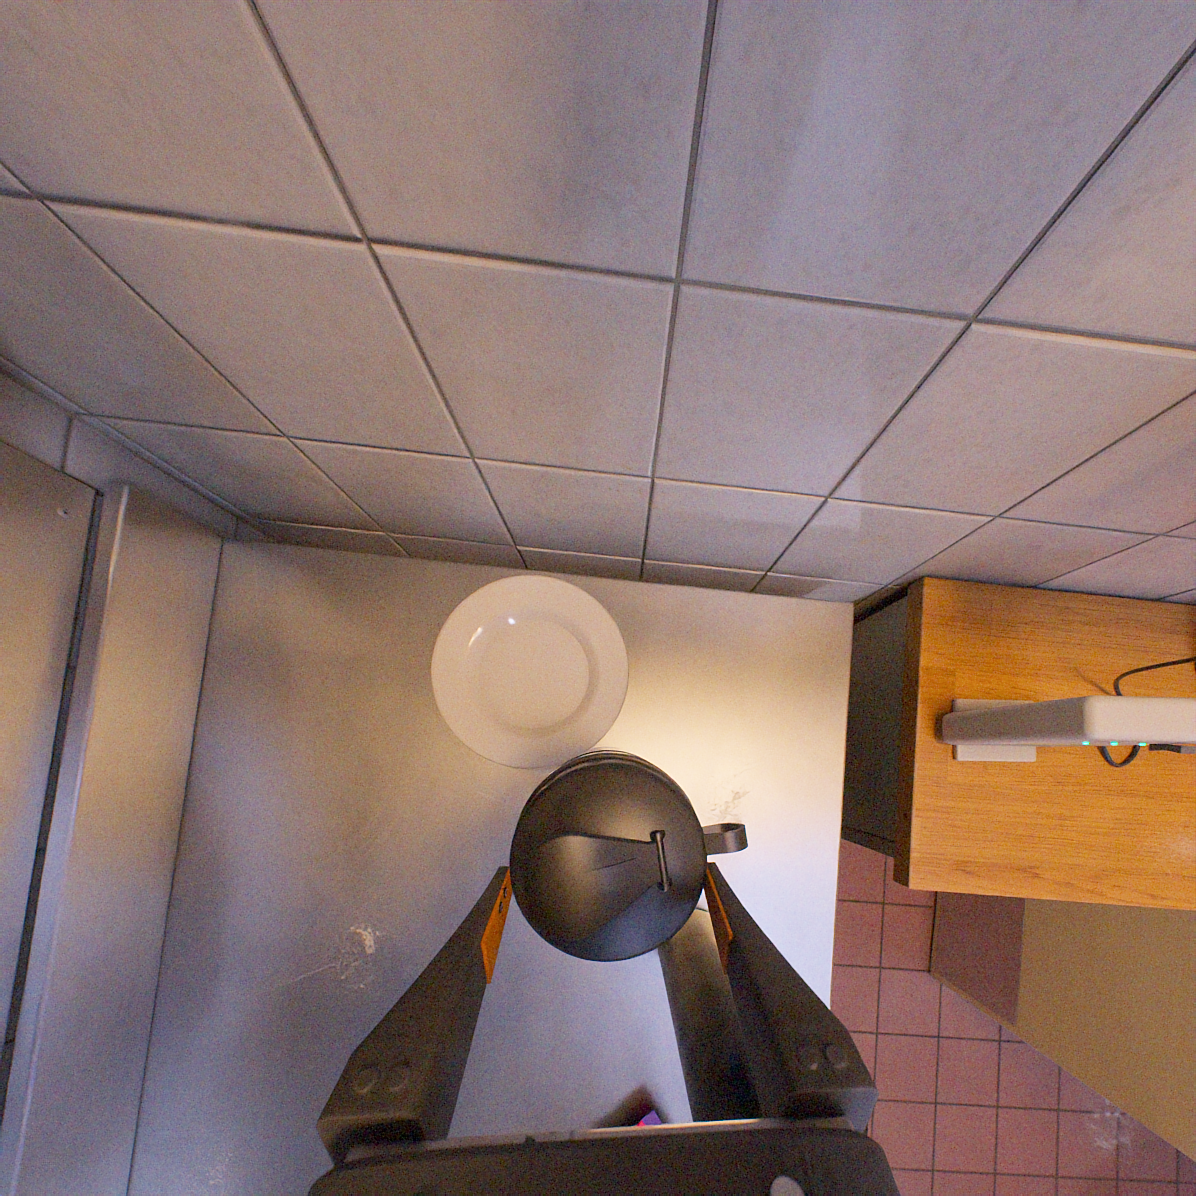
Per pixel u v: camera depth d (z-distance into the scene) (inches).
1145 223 6.86
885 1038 52.92
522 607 17.57
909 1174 52.18
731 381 10.35
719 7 5.26
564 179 6.94
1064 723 13.17
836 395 10.48
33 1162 13.37
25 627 12.70
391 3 5.41
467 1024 4.33
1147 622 19.37
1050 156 6.23
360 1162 2.92
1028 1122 53.14
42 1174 13.62
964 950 48.69
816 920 17.98
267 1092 16.67
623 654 17.45
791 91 5.85
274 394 11.95
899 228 7.20
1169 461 11.59
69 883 13.65
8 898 12.85
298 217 7.75
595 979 17.45
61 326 10.41
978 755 18.35
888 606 21.68
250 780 17.27
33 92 6.48
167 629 15.87
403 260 8.31
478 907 5.30
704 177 6.79
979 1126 52.85
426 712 17.73
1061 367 9.28
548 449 13.23
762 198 6.98
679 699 18.23
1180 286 7.67
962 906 49.78
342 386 11.47
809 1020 3.92
